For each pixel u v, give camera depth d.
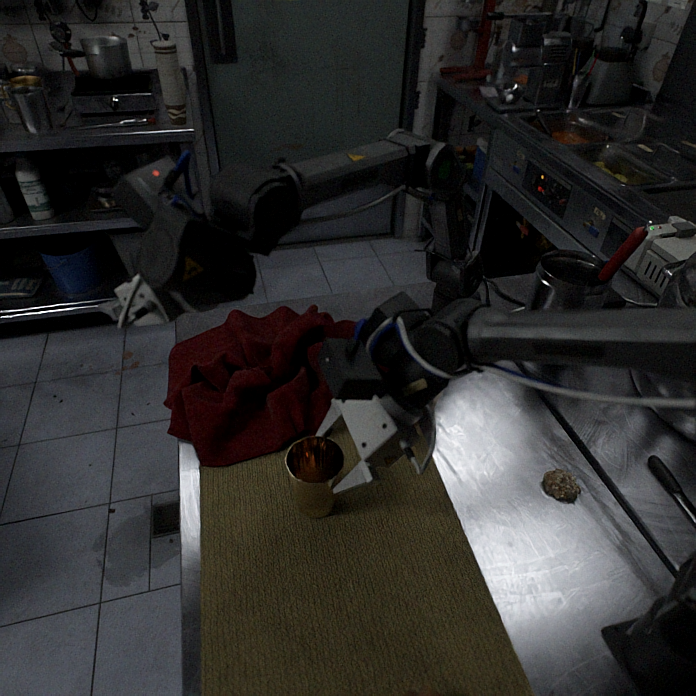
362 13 2.398
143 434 1.969
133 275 2.344
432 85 2.628
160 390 2.143
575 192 1.659
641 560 0.669
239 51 2.370
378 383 0.549
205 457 0.756
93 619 1.469
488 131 2.861
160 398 2.110
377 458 0.612
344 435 0.808
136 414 2.043
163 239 0.469
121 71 1.920
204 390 0.837
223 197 0.511
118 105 1.903
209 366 0.843
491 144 2.154
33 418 2.017
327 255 2.977
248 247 0.520
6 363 2.245
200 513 0.702
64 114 1.953
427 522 0.699
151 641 1.429
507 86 2.144
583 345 0.429
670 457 0.795
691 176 1.577
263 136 2.630
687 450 0.806
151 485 1.801
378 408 0.616
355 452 0.784
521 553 0.672
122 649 1.413
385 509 0.712
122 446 1.924
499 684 0.558
